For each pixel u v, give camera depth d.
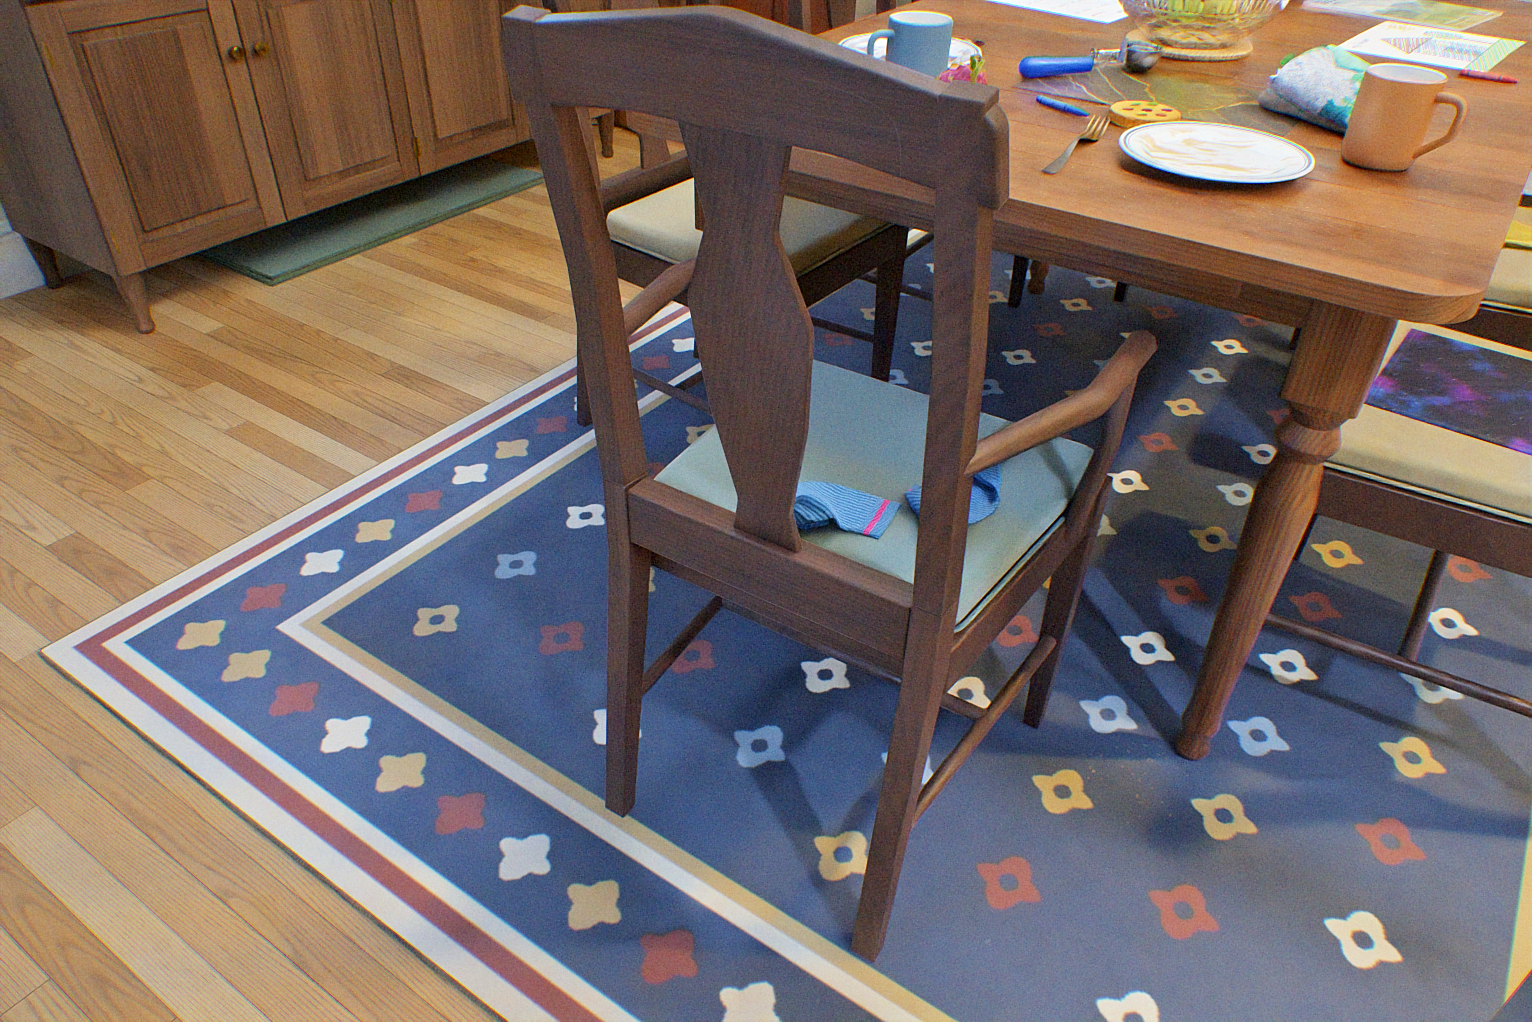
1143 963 1.250
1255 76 1.546
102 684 1.581
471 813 1.405
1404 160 1.197
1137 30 1.725
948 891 1.323
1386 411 1.361
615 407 1.075
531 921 1.280
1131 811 1.426
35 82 2.159
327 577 1.787
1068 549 1.271
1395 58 1.648
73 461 2.062
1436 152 1.273
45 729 1.516
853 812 1.417
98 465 2.052
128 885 1.316
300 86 2.548
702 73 0.756
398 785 1.440
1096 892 1.325
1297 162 1.184
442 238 2.984
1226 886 1.335
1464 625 1.738
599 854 1.358
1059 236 1.113
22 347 2.429
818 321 2.197
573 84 0.832
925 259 2.909
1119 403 1.125
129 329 2.509
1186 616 1.745
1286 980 1.236
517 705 1.561
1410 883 1.343
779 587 1.084
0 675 1.600
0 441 2.114
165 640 1.659
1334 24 1.839
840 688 1.600
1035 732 1.536
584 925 1.277
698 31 0.734
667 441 2.145
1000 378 2.379
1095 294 2.745
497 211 3.156
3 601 1.733
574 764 1.475
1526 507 1.235
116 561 1.820
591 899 1.305
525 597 1.755
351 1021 1.184
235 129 2.463
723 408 0.987
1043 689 1.493
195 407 2.231
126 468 2.046
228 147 2.457
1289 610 1.761
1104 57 1.524
